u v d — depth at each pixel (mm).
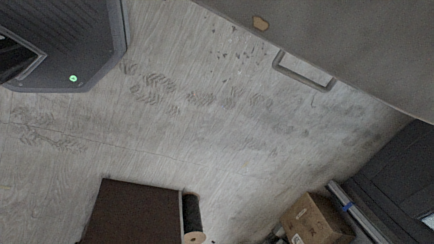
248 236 2094
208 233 1941
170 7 969
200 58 1111
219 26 1049
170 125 1285
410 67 250
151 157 1382
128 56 1042
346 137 1628
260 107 1340
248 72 1202
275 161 1621
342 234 1640
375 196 1698
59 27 720
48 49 748
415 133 1612
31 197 1366
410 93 271
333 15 202
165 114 1241
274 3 187
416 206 1514
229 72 1181
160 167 1439
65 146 1227
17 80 783
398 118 1624
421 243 1476
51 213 1464
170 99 1198
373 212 1672
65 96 1084
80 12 709
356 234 1735
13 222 1437
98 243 1087
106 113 1171
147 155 1368
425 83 266
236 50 1126
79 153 1268
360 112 1522
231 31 1072
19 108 1079
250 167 1604
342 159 1755
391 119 1617
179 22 1007
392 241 1562
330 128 1548
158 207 1398
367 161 1822
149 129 1272
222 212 1821
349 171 1856
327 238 1630
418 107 286
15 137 1151
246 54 1147
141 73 1095
